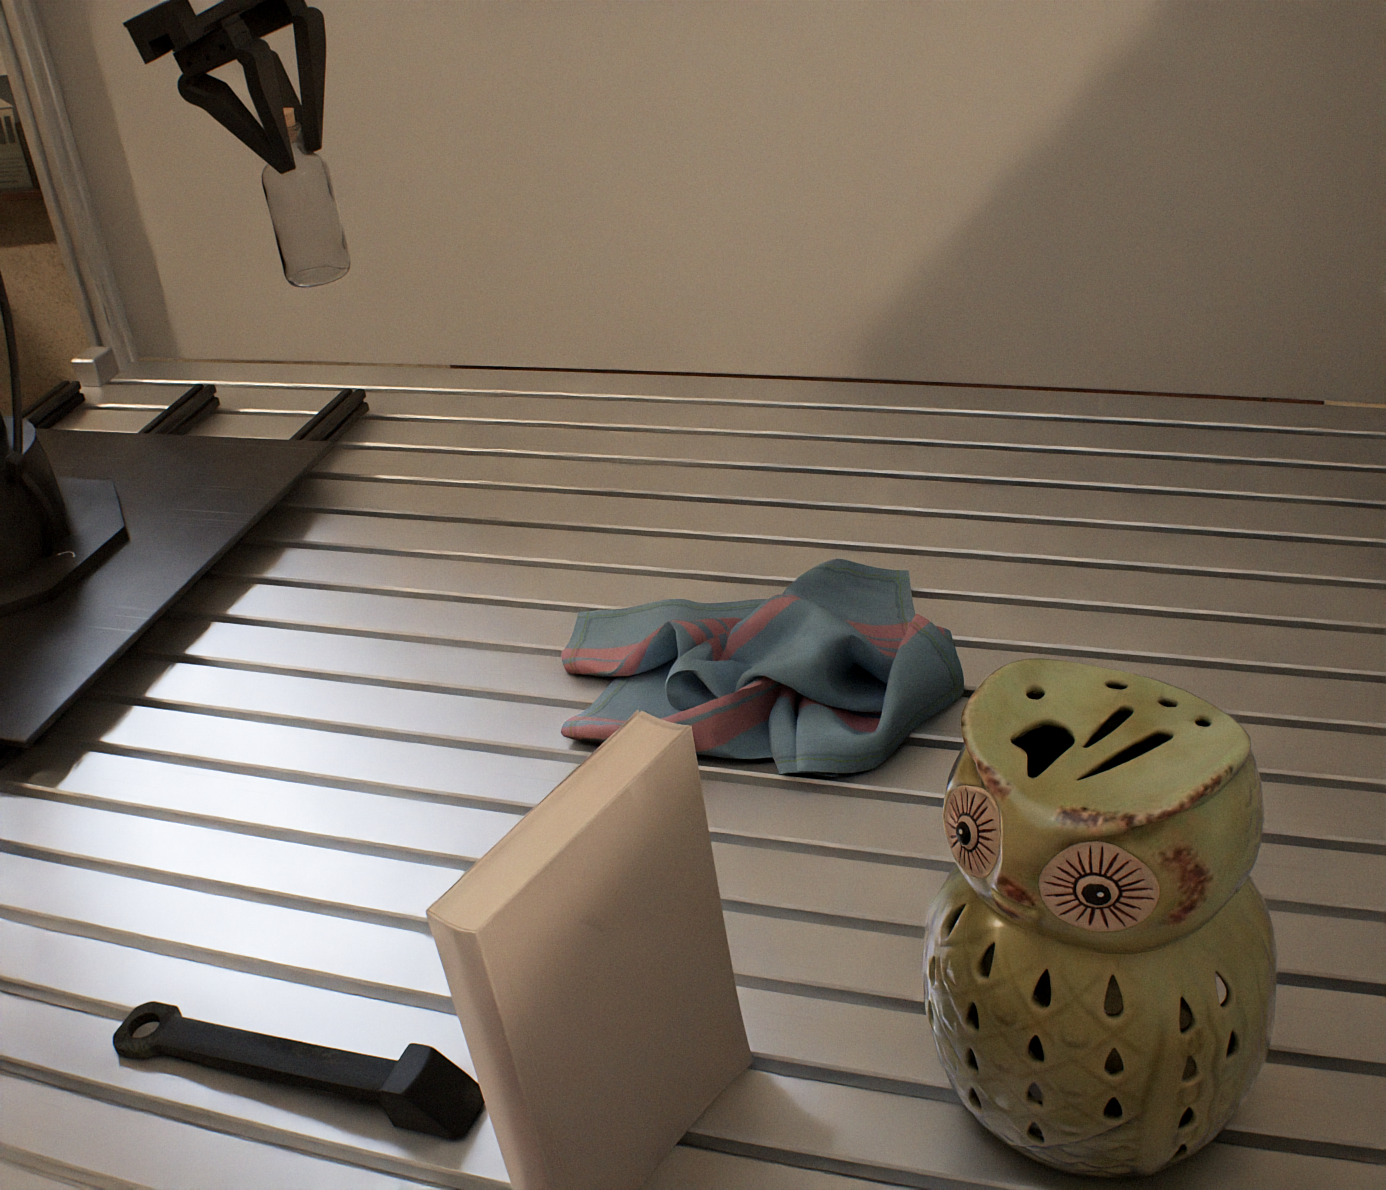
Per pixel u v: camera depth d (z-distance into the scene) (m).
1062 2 1.123
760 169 1.264
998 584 1.067
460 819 0.935
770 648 0.991
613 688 1.021
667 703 1.000
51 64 1.412
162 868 0.928
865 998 0.794
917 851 0.869
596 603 1.106
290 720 1.041
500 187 1.344
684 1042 0.714
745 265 1.312
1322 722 0.915
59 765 1.024
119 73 1.400
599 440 1.300
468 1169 0.728
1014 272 1.243
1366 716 0.911
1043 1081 0.643
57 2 1.380
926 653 0.955
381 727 1.018
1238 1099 0.664
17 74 1.399
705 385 1.359
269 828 0.950
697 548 1.148
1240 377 1.229
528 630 1.088
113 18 1.371
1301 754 0.892
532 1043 0.621
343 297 1.453
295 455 1.285
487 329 1.423
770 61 1.215
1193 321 1.217
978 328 1.277
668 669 1.027
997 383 1.297
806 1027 0.777
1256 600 1.017
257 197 1.425
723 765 0.948
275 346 1.507
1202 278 1.198
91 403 1.493
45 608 1.136
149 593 1.135
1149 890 0.596
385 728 1.017
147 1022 0.825
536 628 1.089
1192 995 0.624
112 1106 0.780
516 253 1.373
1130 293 1.222
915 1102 0.731
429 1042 0.796
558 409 1.355
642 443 1.287
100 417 1.464
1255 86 1.111
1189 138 1.146
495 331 1.421
